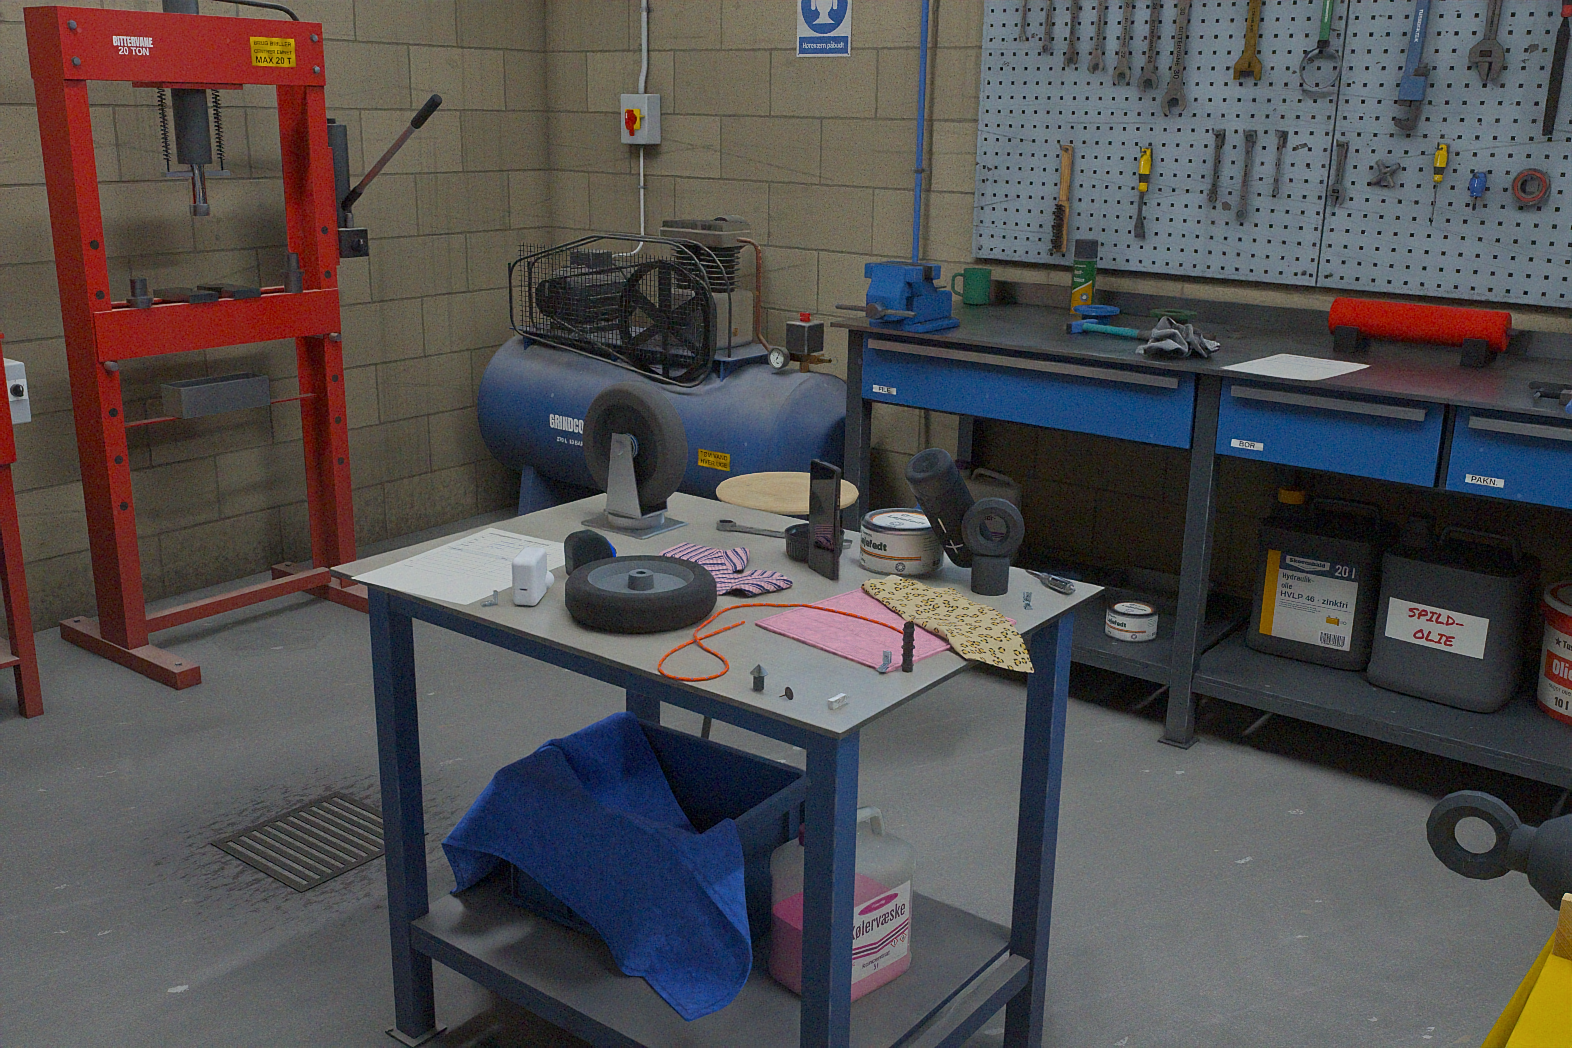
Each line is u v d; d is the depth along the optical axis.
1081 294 3.913
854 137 4.400
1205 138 3.734
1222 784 3.236
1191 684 3.384
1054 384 3.417
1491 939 2.643
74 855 2.846
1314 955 2.582
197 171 3.729
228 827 2.966
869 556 2.114
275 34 3.768
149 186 4.048
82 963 2.492
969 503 2.032
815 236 4.564
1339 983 2.500
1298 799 3.171
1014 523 2.004
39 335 3.882
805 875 1.703
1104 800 3.150
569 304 4.680
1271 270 3.703
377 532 4.892
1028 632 1.897
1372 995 2.468
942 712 3.595
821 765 1.652
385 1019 2.355
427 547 2.197
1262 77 3.616
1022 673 3.854
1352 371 3.145
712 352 4.251
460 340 5.025
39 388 3.908
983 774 3.263
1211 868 2.874
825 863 1.680
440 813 3.040
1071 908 2.721
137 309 3.607
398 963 2.275
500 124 4.992
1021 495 4.109
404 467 4.932
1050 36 3.931
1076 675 3.847
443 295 4.931
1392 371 3.154
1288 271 3.678
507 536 2.255
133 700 3.580
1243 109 3.661
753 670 1.674
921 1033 2.344
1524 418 2.819
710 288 4.204
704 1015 2.021
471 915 2.262
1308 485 3.784
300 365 4.169
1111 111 3.871
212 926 2.611
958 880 2.812
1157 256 3.878
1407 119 3.404
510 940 2.196
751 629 1.877
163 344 3.678
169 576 4.312
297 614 4.197
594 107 5.012
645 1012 2.028
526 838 2.223
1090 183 3.950
